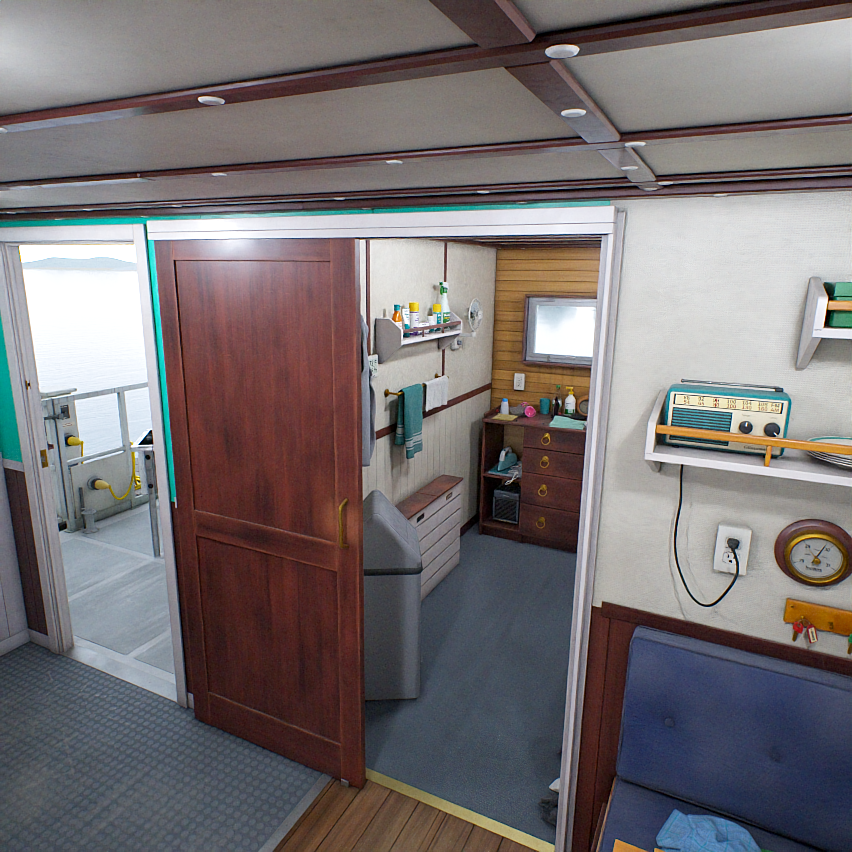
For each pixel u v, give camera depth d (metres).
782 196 1.341
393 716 2.590
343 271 1.805
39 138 0.995
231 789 2.219
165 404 2.316
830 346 1.359
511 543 4.266
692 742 1.567
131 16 0.509
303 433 2.005
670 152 1.032
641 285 1.502
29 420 2.722
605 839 1.507
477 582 3.720
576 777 1.854
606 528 1.667
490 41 0.518
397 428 3.211
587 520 1.629
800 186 1.274
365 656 2.612
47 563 2.877
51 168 1.293
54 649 2.981
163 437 2.346
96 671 2.858
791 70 0.620
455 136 0.930
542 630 3.229
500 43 0.522
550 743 2.454
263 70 0.638
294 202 1.816
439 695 2.722
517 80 0.659
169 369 2.201
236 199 1.739
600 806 1.854
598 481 1.636
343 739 2.202
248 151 1.071
